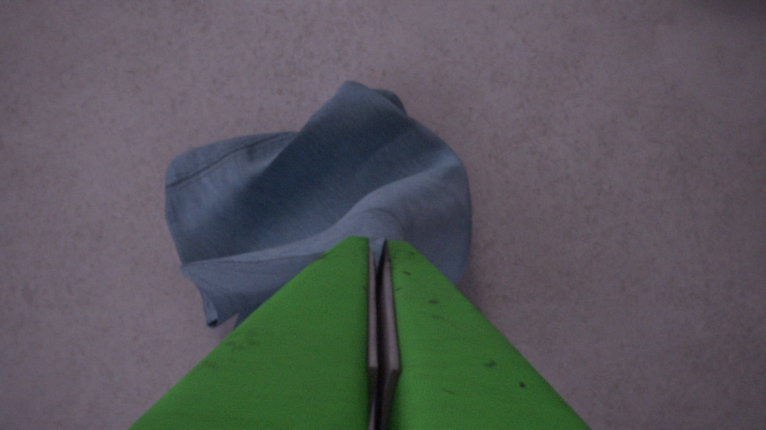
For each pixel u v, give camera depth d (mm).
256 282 239
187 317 385
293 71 395
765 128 439
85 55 378
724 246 434
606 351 421
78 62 378
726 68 435
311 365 73
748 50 438
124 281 380
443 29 408
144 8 383
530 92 416
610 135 423
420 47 406
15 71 373
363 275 102
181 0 386
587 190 421
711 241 433
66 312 375
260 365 71
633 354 424
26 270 373
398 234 160
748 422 435
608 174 423
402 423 69
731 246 435
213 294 305
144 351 381
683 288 429
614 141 424
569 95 420
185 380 67
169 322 383
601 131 423
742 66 437
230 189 366
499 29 414
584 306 420
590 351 420
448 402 69
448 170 357
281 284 280
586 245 420
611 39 424
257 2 392
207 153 374
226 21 390
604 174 423
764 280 438
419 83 406
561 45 419
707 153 433
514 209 414
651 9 428
